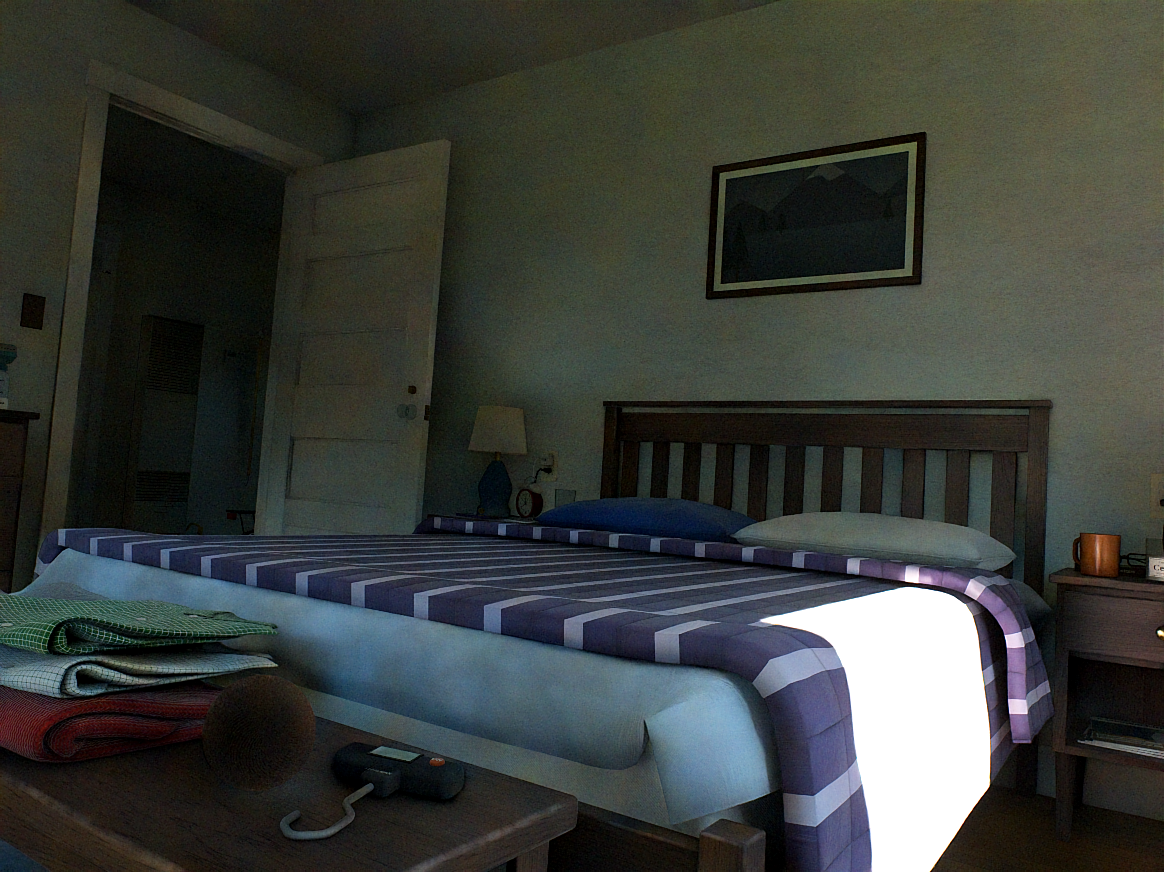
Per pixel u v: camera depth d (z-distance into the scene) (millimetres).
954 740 1257
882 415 2566
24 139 2924
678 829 812
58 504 3021
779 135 2890
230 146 3591
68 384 3042
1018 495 2390
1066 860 1850
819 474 2710
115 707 797
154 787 733
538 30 3229
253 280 6099
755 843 736
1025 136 2463
